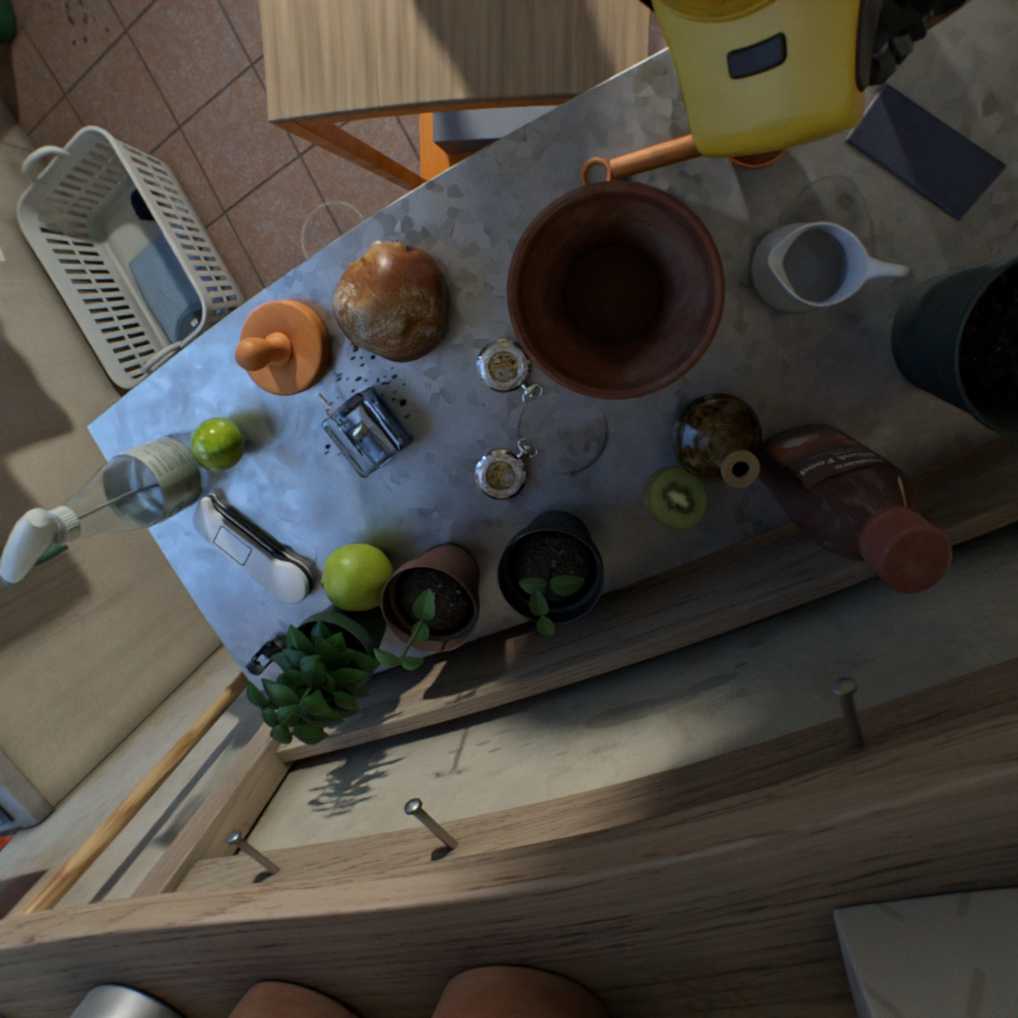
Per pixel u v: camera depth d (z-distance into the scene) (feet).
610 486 1.752
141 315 4.732
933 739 0.436
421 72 1.785
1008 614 1.139
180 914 0.685
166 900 0.727
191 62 3.957
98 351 4.227
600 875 0.487
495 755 1.639
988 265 1.116
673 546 1.786
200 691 3.611
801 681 1.312
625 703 1.580
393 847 1.282
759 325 1.512
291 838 1.684
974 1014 0.361
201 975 0.712
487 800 1.472
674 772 1.111
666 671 1.620
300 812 1.801
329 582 1.804
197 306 4.566
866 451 1.267
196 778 2.399
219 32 3.849
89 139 3.687
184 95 4.055
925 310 1.251
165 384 1.884
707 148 0.711
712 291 1.162
